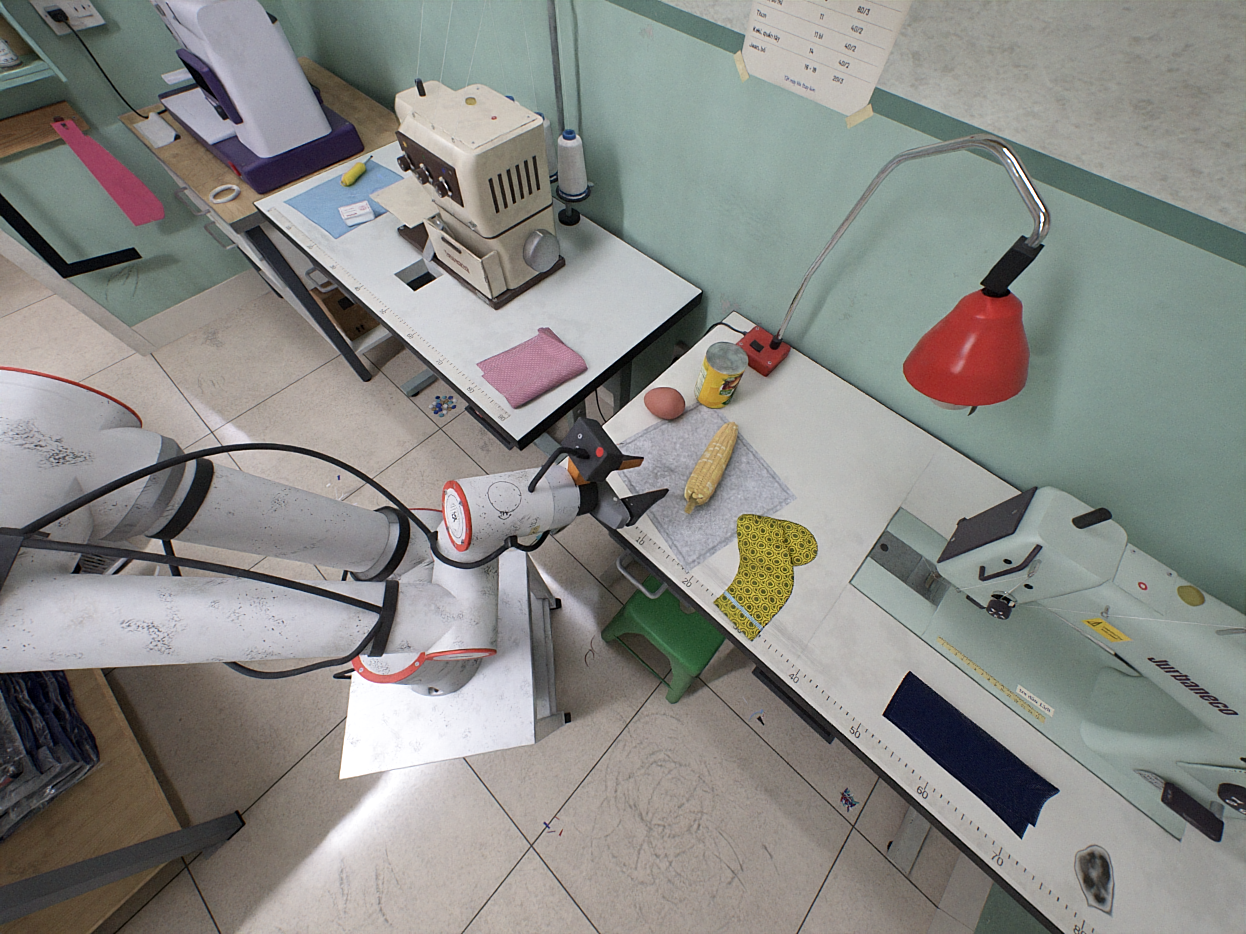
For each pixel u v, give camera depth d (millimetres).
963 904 1045
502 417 823
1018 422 730
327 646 435
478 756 1209
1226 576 667
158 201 1525
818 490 774
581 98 908
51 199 1392
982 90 515
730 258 912
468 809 1154
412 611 473
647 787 1188
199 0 949
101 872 811
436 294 967
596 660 1330
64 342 1828
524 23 885
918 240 658
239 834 1116
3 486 346
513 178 785
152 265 1659
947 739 601
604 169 990
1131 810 572
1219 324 506
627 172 951
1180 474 624
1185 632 442
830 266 777
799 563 709
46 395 382
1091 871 542
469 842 1123
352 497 1549
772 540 715
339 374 1796
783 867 1120
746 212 820
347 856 1103
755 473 783
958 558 572
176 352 1822
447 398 1758
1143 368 577
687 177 858
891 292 734
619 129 894
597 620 1384
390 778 1180
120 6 1272
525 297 972
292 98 1126
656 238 1017
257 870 1086
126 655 364
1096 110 468
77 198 1429
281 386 1760
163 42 1366
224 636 391
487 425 1607
